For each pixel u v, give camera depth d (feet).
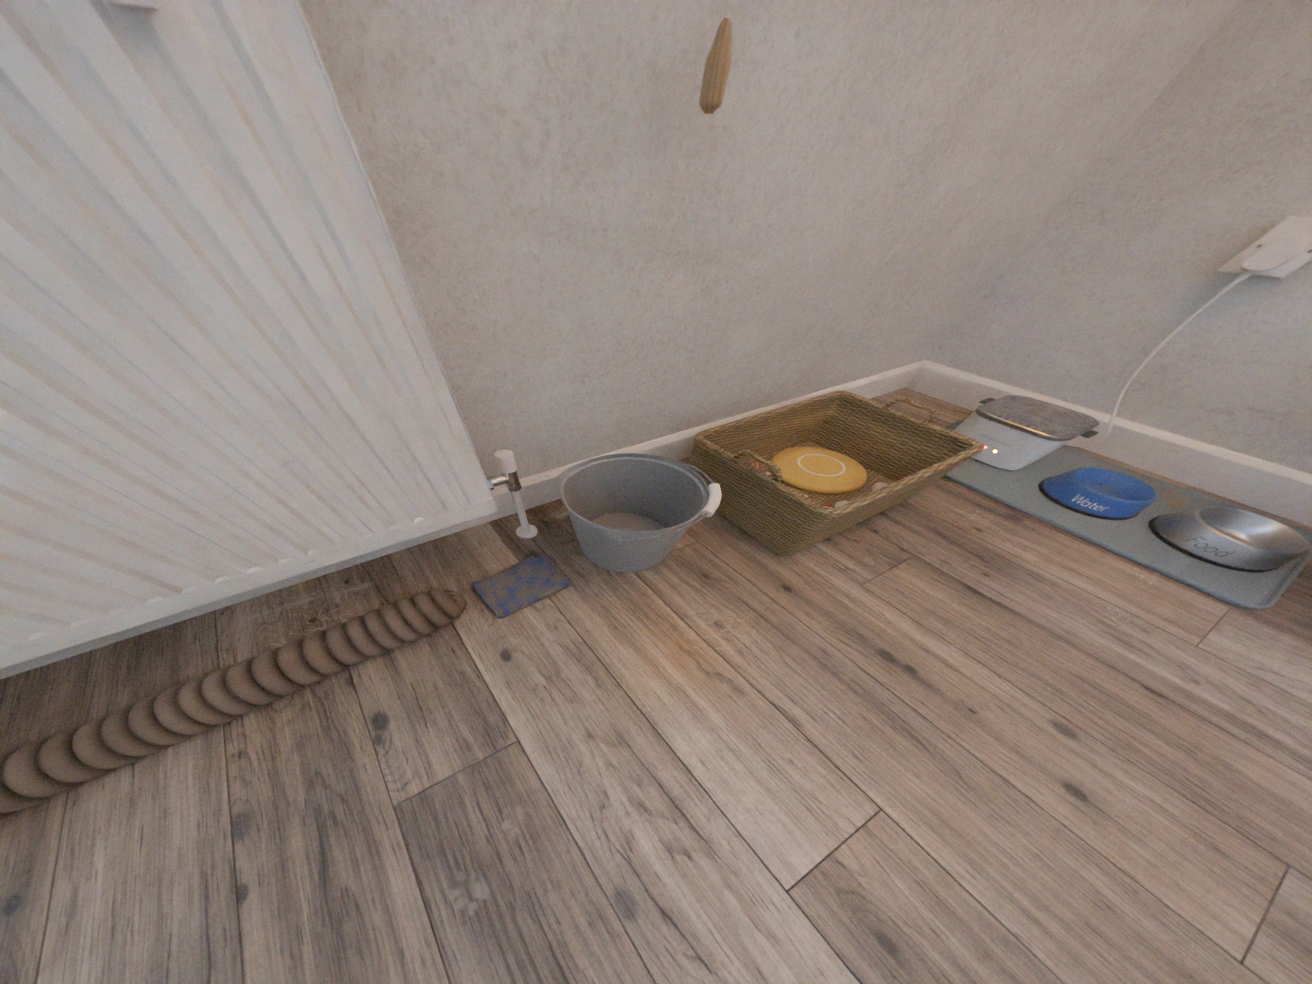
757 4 1.092
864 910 1.228
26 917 1.205
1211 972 1.140
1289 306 2.182
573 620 1.965
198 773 1.481
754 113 1.311
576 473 1.973
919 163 1.790
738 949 1.167
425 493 1.560
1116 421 2.898
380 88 0.910
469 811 1.403
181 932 1.185
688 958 1.154
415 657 1.819
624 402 2.199
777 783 1.470
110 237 0.679
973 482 2.768
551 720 1.625
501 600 1.999
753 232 1.684
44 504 0.976
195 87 0.597
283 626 1.930
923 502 2.628
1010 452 2.758
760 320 2.162
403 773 1.486
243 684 1.500
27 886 1.255
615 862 1.306
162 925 1.195
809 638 1.901
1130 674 1.782
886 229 2.036
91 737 1.360
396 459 1.340
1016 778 1.486
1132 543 2.353
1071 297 2.771
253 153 0.673
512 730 1.599
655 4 1.002
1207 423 2.605
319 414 1.092
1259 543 2.296
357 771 1.489
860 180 1.718
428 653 1.834
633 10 0.993
